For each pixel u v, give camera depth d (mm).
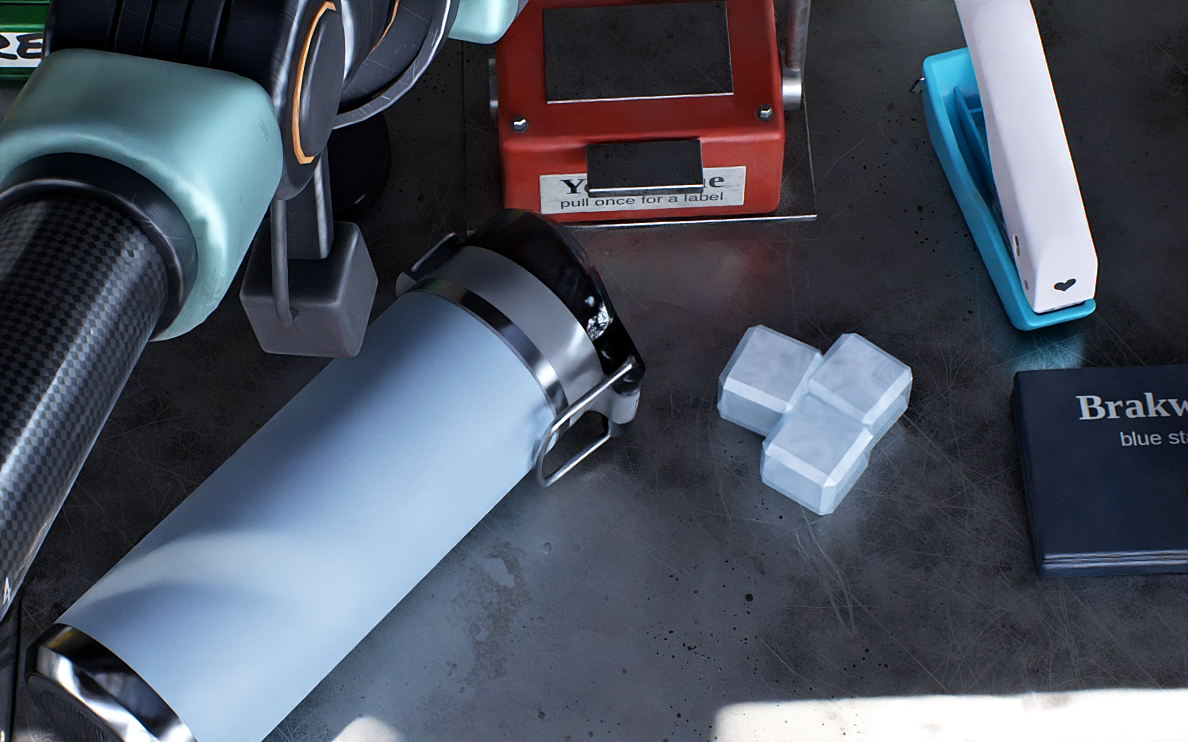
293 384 1068
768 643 1001
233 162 468
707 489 1035
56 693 927
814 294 1079
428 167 1120
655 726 985
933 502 1028
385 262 1096
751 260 1088
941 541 1019
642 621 1007
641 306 1079
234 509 946
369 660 1004
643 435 1049
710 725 985
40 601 1023
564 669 999
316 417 967
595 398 1017
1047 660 992
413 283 1022
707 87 1058
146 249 453
